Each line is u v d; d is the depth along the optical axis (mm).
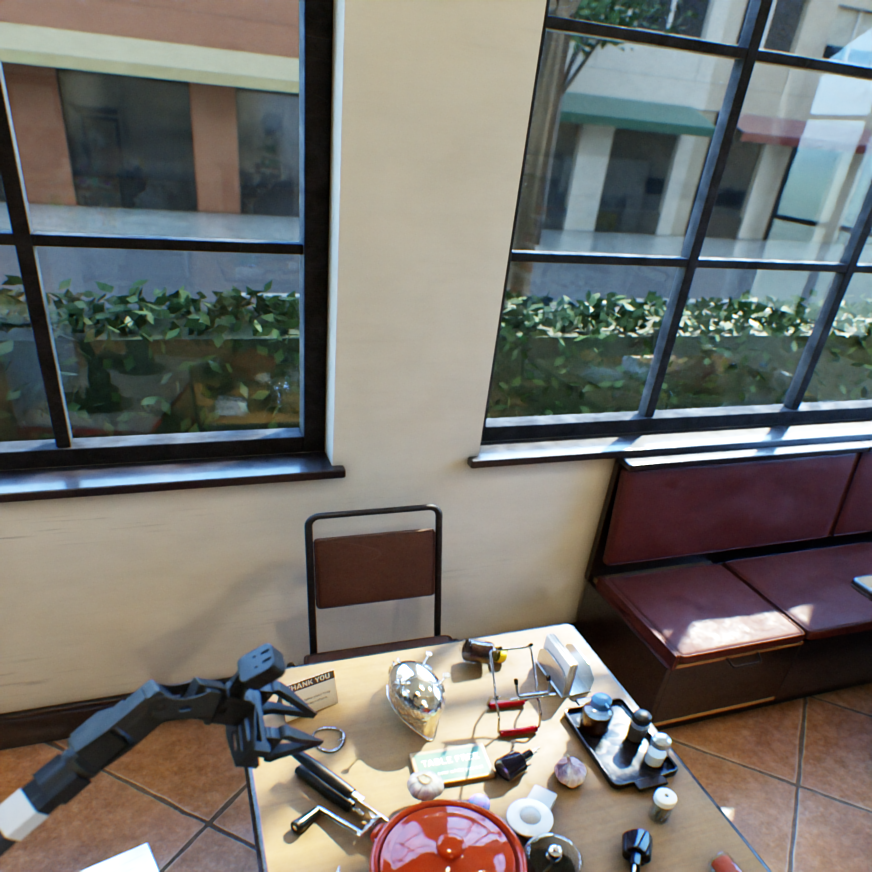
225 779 1979
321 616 2153
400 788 1234
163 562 1874
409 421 1890
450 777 1252
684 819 1228
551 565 2364
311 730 1333
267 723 1339
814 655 2284
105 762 800
